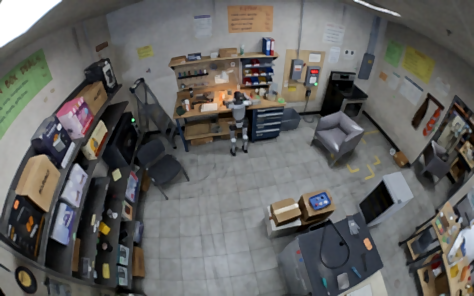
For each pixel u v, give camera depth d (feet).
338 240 4.151
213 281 5.703
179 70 9.639
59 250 2.085
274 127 11.203
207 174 9.927
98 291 3.142
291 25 8.892
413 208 7.044
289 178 9.658
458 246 2.110
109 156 6.404
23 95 1.971
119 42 7.463
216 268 6.159
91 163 4.414
